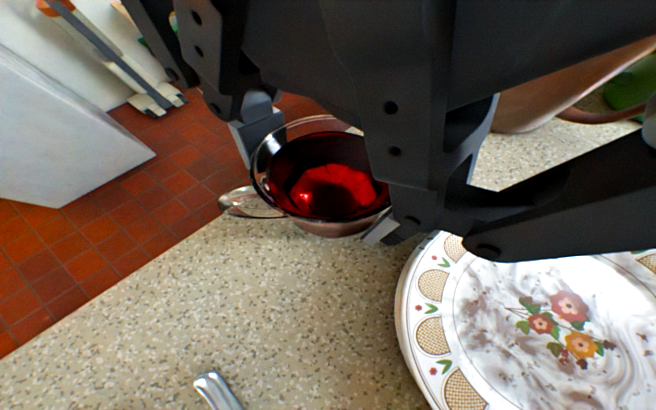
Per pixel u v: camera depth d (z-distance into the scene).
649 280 0.127
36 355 0.136
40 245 1.056
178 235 1.069
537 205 0.056
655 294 0.125
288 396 0.128
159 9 0.059
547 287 0.129
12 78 0.682
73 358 0.136
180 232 1.075
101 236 1.070
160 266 0.156
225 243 0.162
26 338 0.907
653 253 0.128
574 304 0.125
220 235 0.165
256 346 0.137
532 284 0.129
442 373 0.107
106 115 1.231
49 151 0.883
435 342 0.112
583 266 0.133
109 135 0.976
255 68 0.060
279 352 0.136
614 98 0.202
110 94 1.327
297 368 0.133
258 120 0.088
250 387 0.129
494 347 0.117
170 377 0.131
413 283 0.120
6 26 0.928
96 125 0.916
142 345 0.138
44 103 0.769
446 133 0.050
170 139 1.292
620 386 0.111
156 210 1.120
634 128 0.200
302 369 0.132
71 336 0.140
